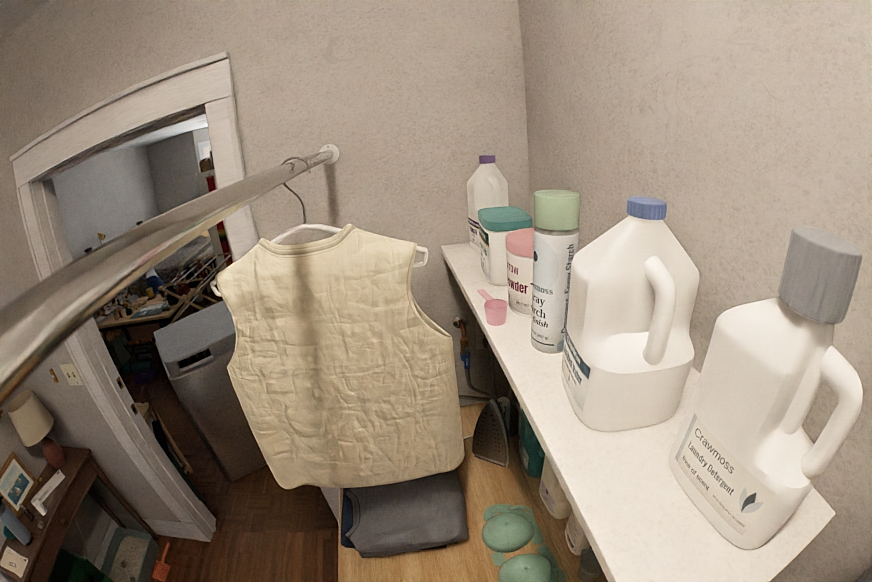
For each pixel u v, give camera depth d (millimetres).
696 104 377
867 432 166
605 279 354
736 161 337
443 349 680
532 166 994
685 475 289
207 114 813
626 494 308
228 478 1922
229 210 259
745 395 219
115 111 727
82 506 1163
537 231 491
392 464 769
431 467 797
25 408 855
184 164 6091
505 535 798
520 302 653
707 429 262
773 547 192
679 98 405
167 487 1349
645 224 340
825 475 212
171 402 2698
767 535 188
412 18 807
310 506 1849
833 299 150
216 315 2043
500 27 847
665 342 333
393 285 600
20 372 60
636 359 358
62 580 708
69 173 3519
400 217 1026
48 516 740
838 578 137
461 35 845
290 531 1679
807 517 198
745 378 219
